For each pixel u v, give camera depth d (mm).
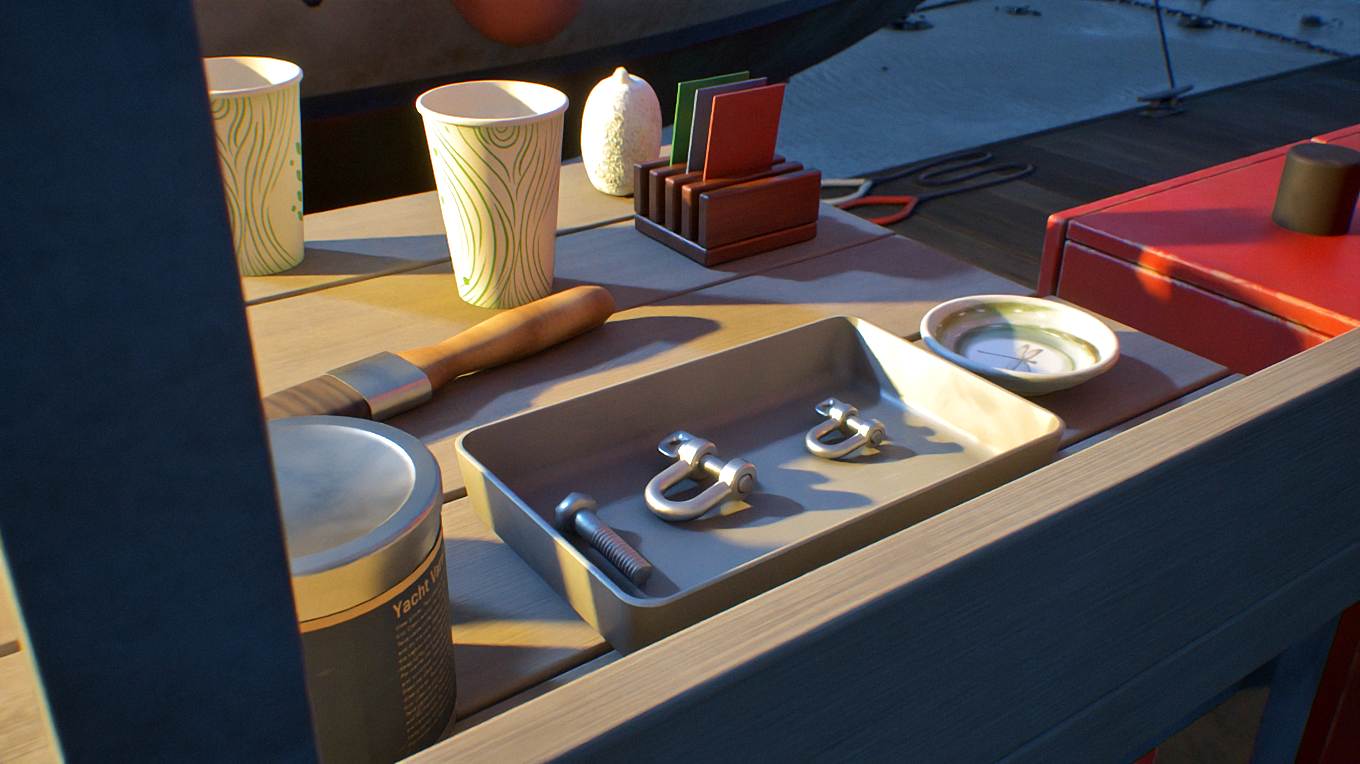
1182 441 399
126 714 204
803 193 779
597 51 3627
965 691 367
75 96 164
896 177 3594
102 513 188
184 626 204
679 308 703
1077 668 405
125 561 193
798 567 448
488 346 617
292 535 346
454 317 687
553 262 711
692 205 751
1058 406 610
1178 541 413
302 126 3163
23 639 195
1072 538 370
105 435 184
